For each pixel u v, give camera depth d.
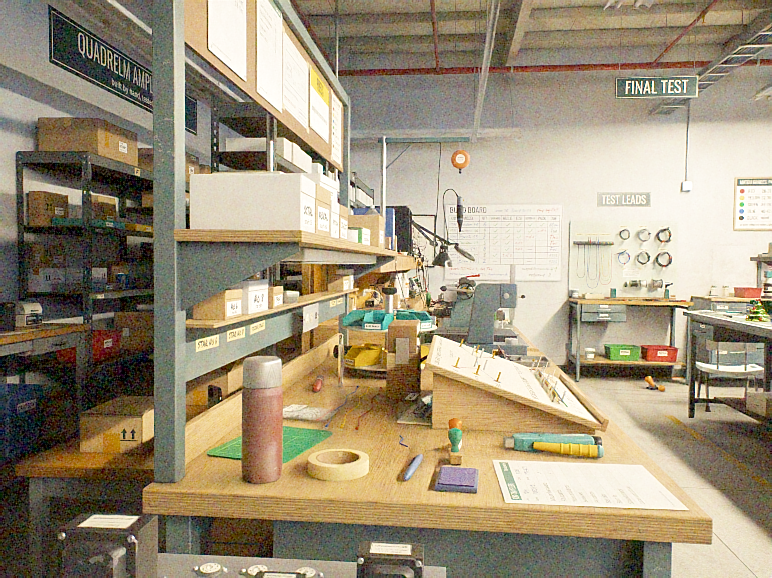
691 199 7.199
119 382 4.935
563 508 0.972
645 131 7.224
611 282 7.299
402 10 6.253
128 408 1.815
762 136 7.099
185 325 1.089
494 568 1.057
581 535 0.966
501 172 7.406
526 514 0.973
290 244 1.046
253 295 1.325
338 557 1.084
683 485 3.678
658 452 4.320
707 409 5.552
